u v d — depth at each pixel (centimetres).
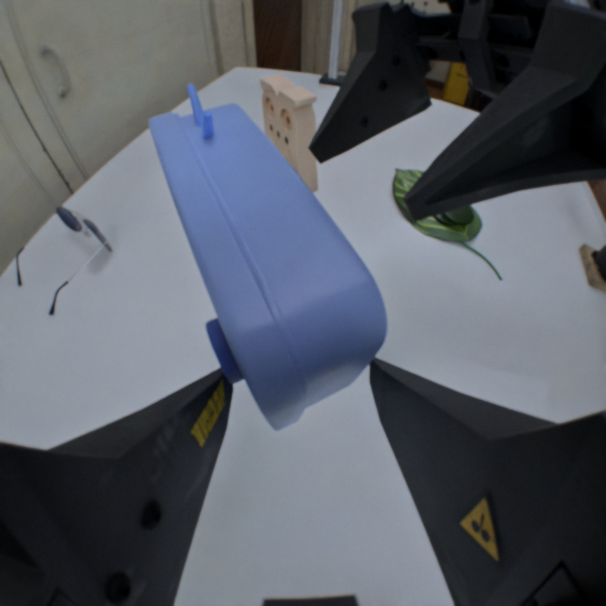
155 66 59.5
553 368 28.9
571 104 6.6
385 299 33.2
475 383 28.2
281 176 8.6
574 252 38.5
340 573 19.9
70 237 38.1
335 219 39.7
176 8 55.2
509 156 7.8
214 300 6.3
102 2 37.0
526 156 7.9
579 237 40.5
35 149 40.8
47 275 34.6
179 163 8.4
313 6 132.0
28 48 29.5
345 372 8.5
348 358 7.4
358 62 11.6
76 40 37.4
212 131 9.5
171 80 66.8
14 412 25.2
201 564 20.0
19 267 35.4
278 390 6.3
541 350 30.0
